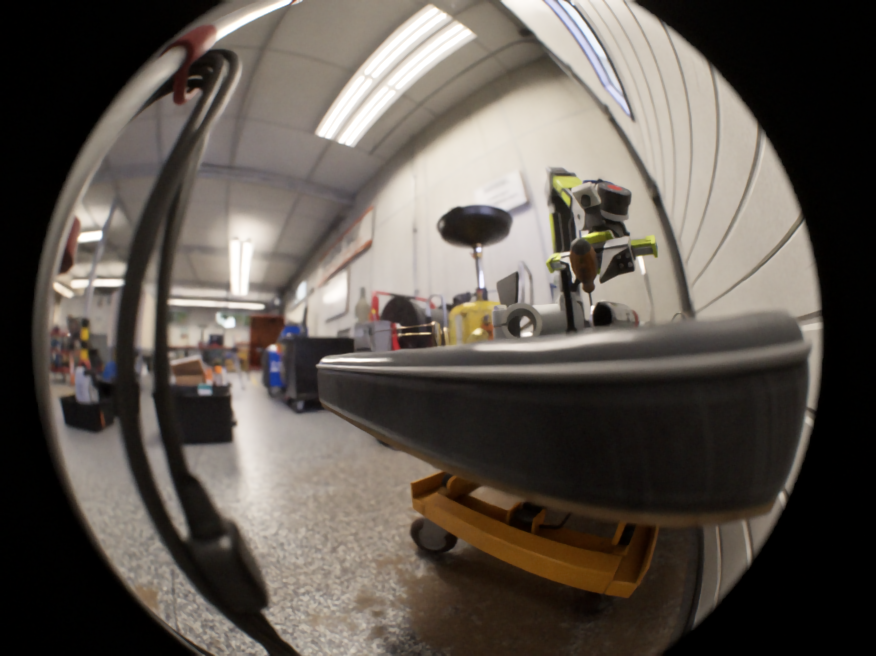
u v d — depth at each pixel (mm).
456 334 1084
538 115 1465
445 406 161
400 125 2598
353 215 4140
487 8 657
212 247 4916
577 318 291
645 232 1033
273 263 6927
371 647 163
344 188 3966
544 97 1369
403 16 828
